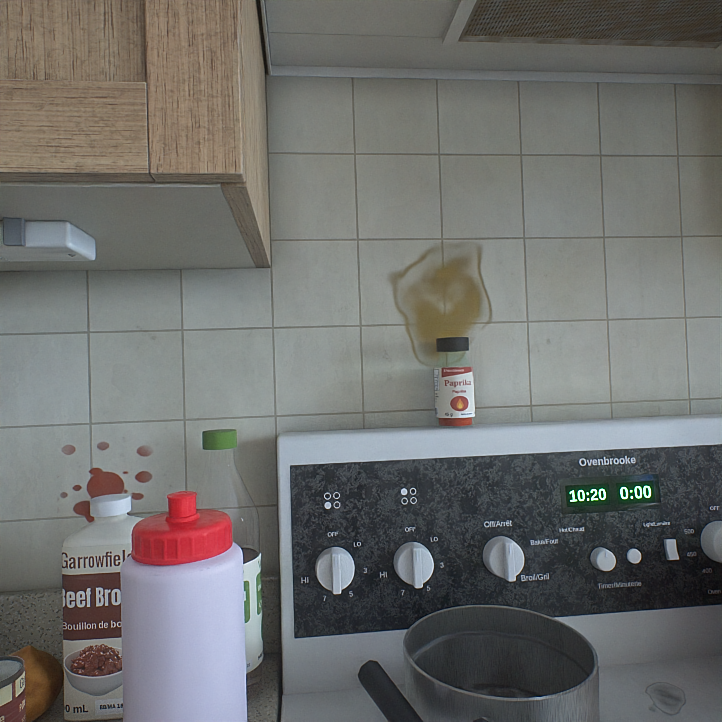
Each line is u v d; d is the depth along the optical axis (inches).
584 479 24.96
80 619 21.05
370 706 21.75
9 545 25.16
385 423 27.06
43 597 24.65
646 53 27.03
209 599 14.21
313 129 27.10
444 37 24.77
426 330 27.37
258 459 26.39
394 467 24.22
